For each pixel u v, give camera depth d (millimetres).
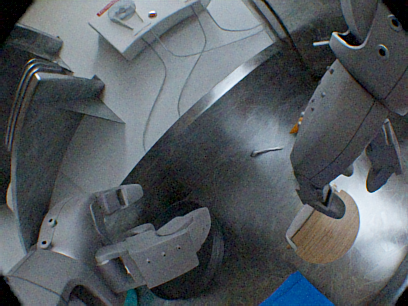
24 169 147
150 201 587
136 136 525
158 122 531
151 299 338
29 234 218
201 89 524
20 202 145
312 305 113
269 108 566
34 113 121
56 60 221
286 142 444
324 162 65
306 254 151
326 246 136
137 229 152
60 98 189
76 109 243
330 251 127
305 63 487
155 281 55
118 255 53
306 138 74
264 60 467
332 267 149
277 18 371
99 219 79
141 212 598
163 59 431
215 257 301
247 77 482
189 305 267
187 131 510
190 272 327
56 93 163
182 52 438
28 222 209
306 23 292
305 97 500
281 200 338
